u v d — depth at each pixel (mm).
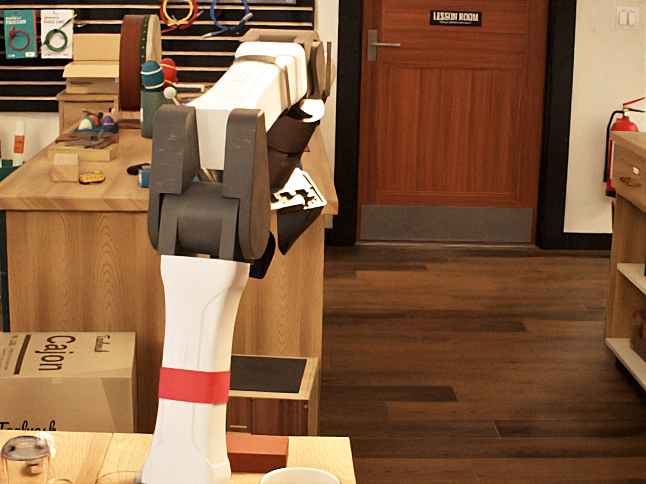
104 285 2970
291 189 1319
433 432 3718
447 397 4028
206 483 997
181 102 4345
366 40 6034
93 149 3398
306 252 2963
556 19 5934
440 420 3819
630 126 5932
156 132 1015
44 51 5838
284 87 1143
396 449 3580
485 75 6100
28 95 5961
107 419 2619
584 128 6088
